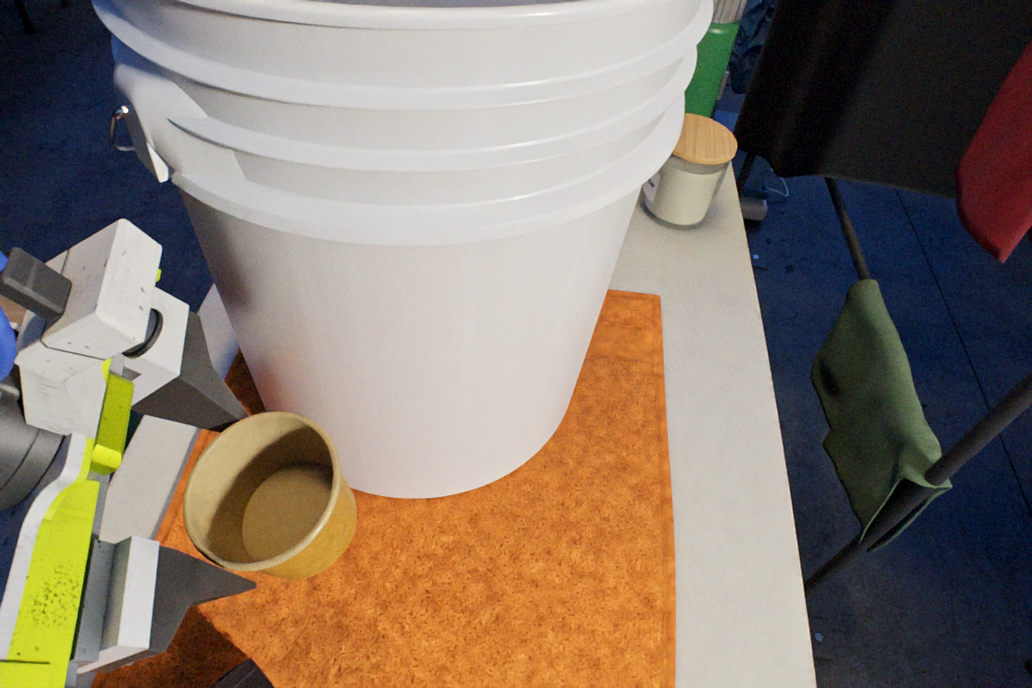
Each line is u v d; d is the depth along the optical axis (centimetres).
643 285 67.2
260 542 31.9
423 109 23.3
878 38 91.8
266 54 22.6
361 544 46.9
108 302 16.7
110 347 17.4
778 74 100.6
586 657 43.4
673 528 50.1
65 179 195.6
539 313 36.5
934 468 79.7
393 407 39.4
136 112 26.6
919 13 88.7
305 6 20.4
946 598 136.6
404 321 33.3
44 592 20.3
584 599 46.0
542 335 38.5
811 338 182.8
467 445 44.4
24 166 197.9
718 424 57.2
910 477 82.1
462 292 32.4
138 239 18.6
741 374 61.0
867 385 95.5
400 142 25.1
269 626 42.5
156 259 19.0
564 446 53.9
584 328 43.2
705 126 69.9
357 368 36.6
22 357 17.1
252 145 25.4
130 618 21.3
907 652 128.4
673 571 47.9
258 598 43.6
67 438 21.5
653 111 29.7
